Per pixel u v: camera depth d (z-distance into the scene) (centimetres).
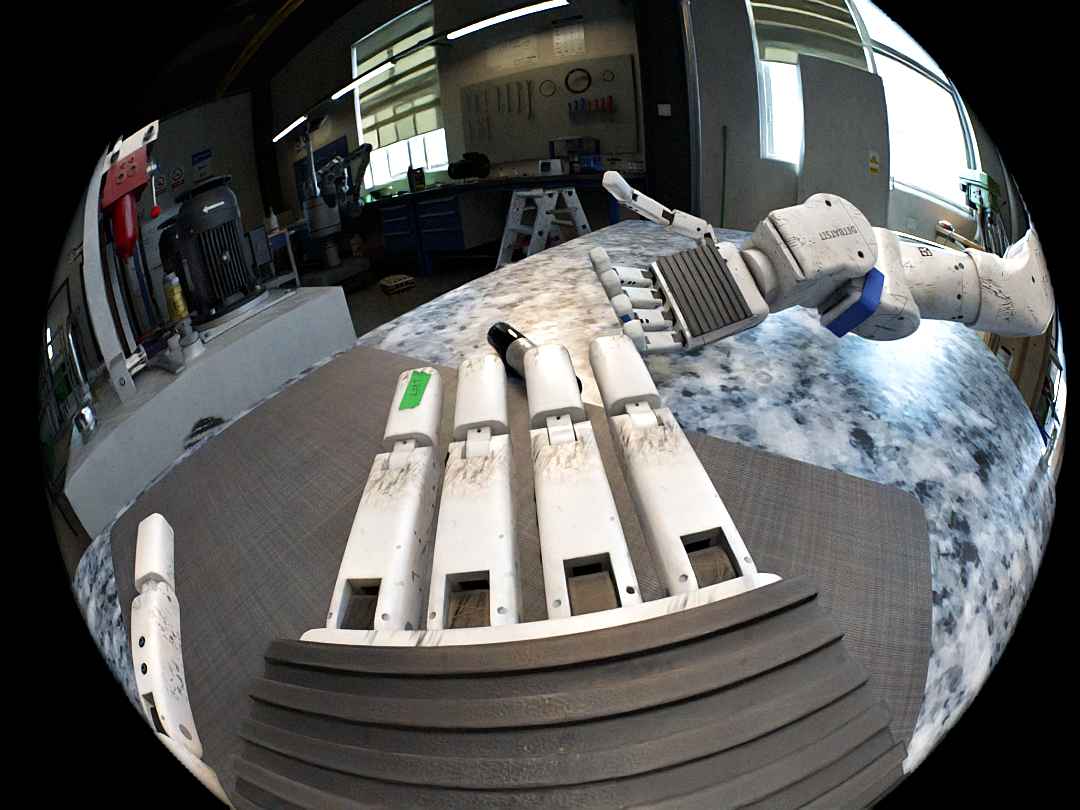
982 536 13.2
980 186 104.1
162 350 69.5
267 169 497.8
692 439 25.2
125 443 41.5
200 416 58.1
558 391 10.2
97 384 67.6
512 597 5.9
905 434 22.9
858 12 93.8
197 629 13.3
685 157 247.9
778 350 35.4
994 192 87.6
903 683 9.0
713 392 30.0
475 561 6.4
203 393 58.1
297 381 37.4
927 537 15.0
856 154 150.4
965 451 19.7
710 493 6.9
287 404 33.4
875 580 14.2
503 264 251.8
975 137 87.3
